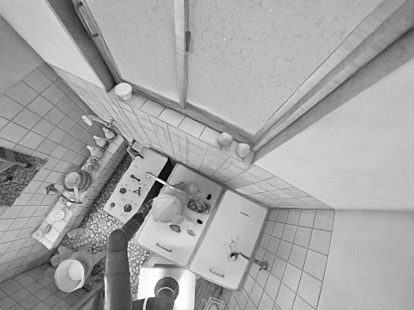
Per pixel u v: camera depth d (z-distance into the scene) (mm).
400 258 282
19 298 753
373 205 377
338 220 504
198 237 925
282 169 480
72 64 487
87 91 682
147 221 910
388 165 236
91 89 631
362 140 227
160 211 598
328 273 434
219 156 645
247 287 794
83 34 377
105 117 1000
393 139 192
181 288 927
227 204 1029
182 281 946
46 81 627
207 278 840
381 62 155
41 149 758
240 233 972
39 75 584
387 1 133
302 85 298
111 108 748
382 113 172
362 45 178
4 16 373
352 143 245
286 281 576
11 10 329
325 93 257
